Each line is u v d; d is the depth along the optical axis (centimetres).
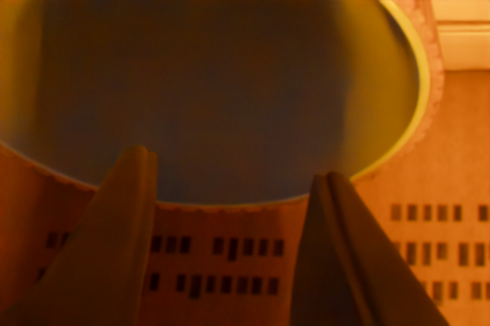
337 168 26.5
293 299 11.2
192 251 38.0
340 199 10.4
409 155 39.0
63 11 29.0
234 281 37.2
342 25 28.3
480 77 40.4
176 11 30.4
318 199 10.7
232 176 27.9
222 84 29.3
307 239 10.9
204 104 29.1
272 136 28.1
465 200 37.6
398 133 24.8
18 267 38.7
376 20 27.0
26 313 7.9
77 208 39.7
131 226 9.4
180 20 30.3
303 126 27.8
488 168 38.2
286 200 27.1
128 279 8.6
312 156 27.2
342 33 28.2
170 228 38.7
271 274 37.1
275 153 27.8
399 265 9.4
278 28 29.6
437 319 8.6
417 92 23.7
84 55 29.0
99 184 27.7
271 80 28.9
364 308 8.7
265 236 38.0
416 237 37.1
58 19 28.8
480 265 36.1
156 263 38.0
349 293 9.0
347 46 27.8
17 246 39.2
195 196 27.8
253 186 27.6
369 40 27.1
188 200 27.8
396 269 9.3
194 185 28.0
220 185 27.9
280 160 27.6
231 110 28.9
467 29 39.5
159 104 29.1
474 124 39.3
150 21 30.1
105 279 8.5
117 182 10.1
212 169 28.1
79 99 28.4
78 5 29.4
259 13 30.1
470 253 36.4
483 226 36.9
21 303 8.0
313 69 28.4
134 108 28.9
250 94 29.0
